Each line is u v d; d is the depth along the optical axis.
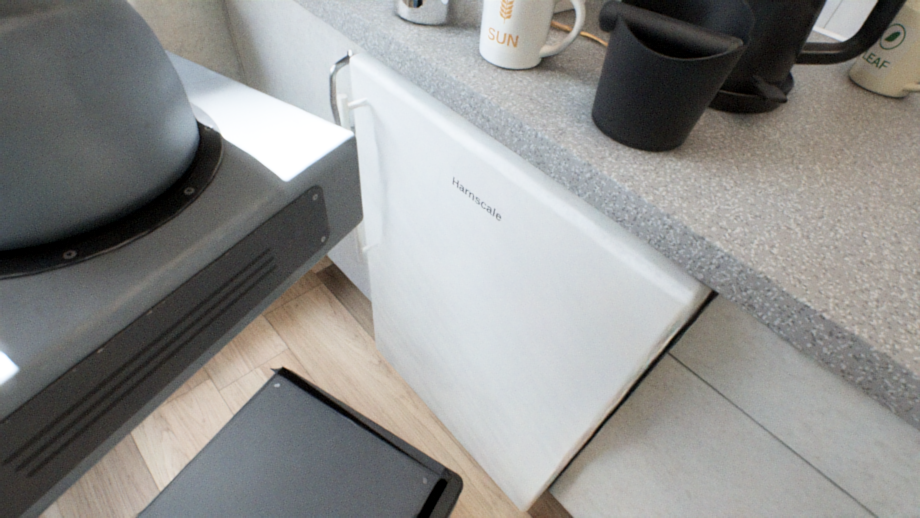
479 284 0.667
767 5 0.449
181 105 0.239
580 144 0.438
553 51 0.513
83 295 0.198
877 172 0.469
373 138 0.690
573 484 0.844
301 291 1.374
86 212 0.206
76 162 0.193
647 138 0.431
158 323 0.218
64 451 0.203
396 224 0.773
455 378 0.911
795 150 0.479
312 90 0.854
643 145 0.438
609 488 0.755
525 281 0.580
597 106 0.453
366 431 0.876
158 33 0.928
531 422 0.758
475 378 0.839
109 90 0.192
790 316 0.349
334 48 0.726
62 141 0.185
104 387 0.207
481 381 0.826
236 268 0.250
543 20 0.487
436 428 1.152
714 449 0.534
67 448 0.204
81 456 0.212
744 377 0.456
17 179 0.182
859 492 0.423
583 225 0.465
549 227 0.499
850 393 0.385
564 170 0.445
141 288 0.205
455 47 0.543
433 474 0.839
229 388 1.156
